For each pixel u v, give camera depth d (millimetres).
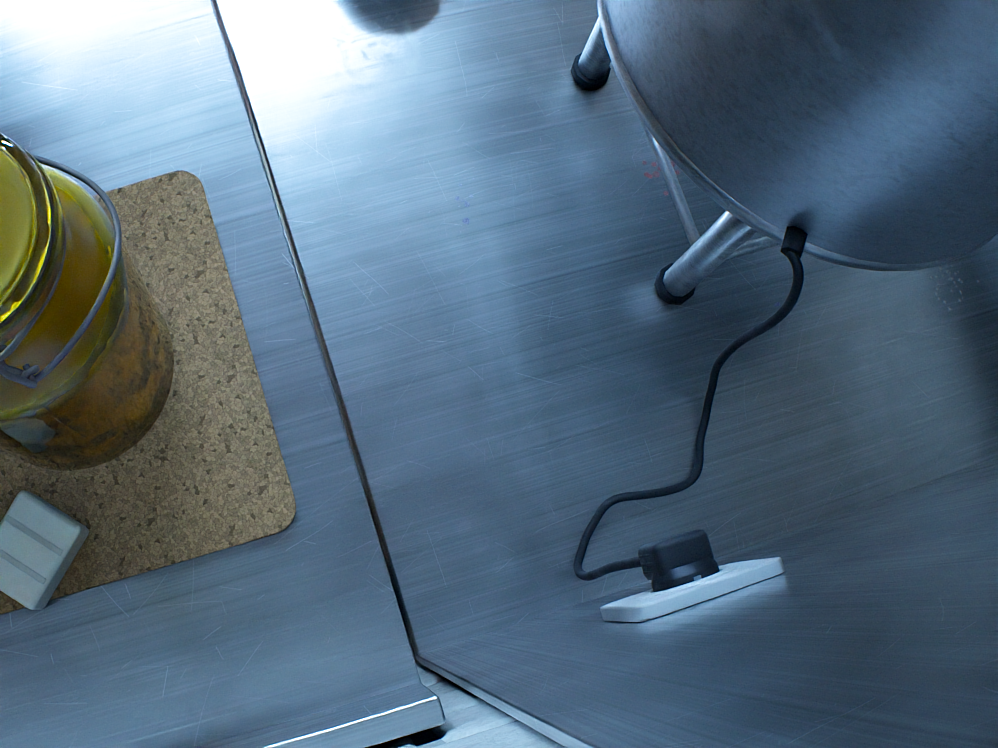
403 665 504
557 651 504
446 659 660
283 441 514
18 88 533
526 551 789
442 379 801
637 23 554
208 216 521
